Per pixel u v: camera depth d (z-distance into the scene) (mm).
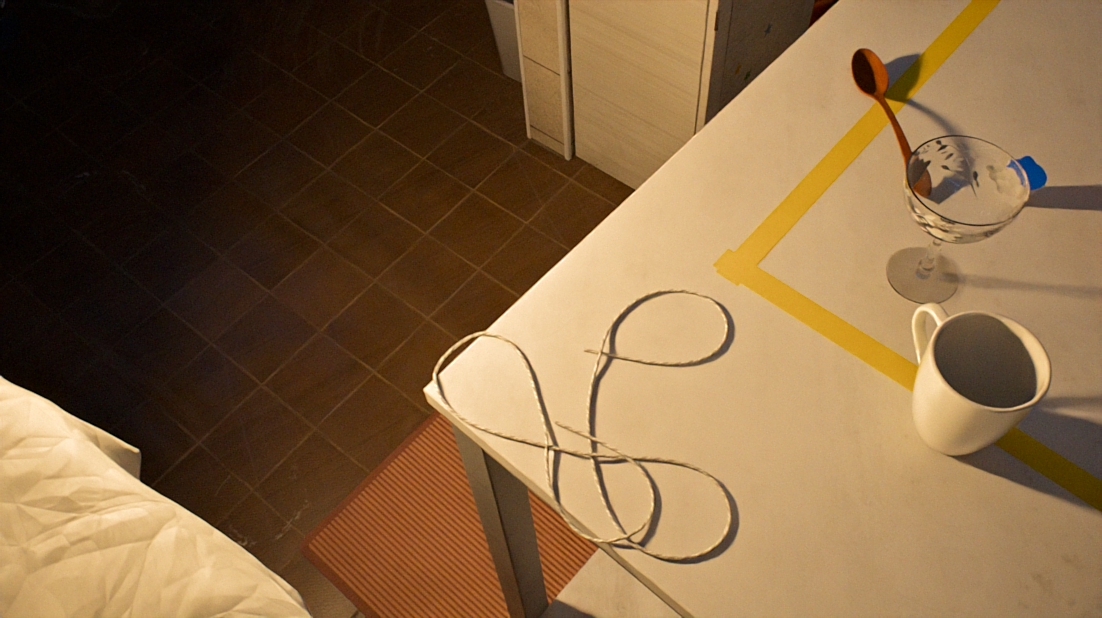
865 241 888
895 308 845
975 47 1032
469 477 961
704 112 1763
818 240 891
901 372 808
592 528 740
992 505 740
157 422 1798
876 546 725
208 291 1967
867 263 874
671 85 1768
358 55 2362
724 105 1817
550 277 876
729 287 864
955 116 975
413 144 2184
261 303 1946
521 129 2200
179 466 1746
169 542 749
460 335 1887
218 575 734
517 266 1979
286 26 2430
